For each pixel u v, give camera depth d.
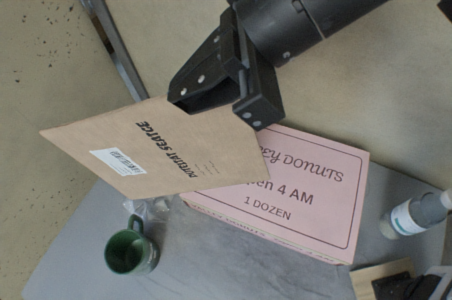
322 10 0.128
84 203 0.569
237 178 0.374
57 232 0.781
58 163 0.697
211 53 0.185
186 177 0.368
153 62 0.702
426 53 0.327
